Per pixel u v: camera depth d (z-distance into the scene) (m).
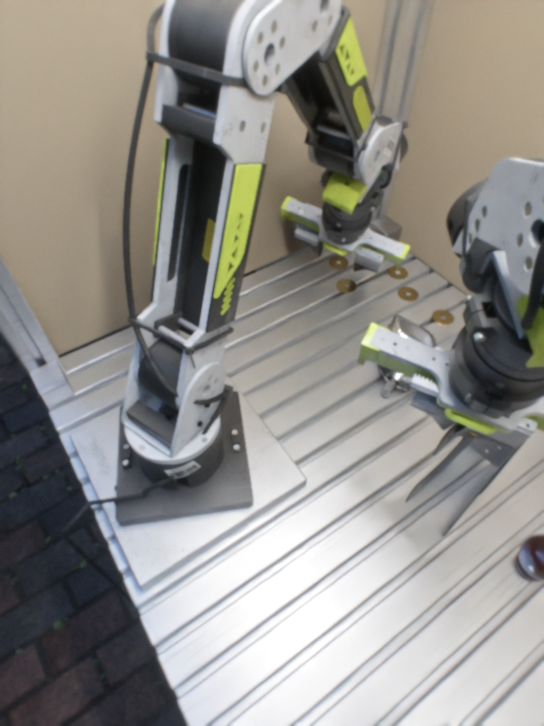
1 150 0.448
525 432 0.337
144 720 1.133
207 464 0.482
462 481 0.550
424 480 0.500
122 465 0.515
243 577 0.474
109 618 1.263
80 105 0.460
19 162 0.463
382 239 0.649
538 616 0.452
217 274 0.359
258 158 0.338
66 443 0.567
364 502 0.534
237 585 0.470
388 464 0.550
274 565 0.493
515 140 0.555
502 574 0.476
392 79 0.615
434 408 0.370
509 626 0.447
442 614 0.454
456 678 0.422
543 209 0.202
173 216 0.372
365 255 0.661
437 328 0.682
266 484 0.517
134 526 0.489
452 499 0.524
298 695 0.414
